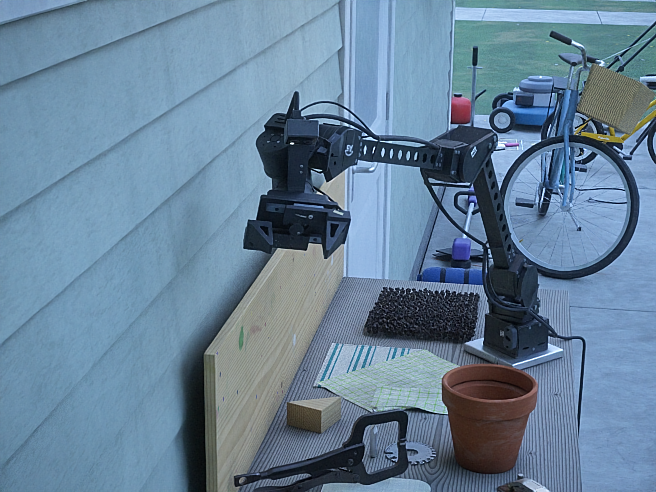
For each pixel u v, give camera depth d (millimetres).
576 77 5619
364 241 3687
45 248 1207
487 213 2247
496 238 2286
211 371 1713
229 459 1829
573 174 5660
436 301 2719
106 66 1361
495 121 8725
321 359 2420
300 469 1864
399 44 4349
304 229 1652
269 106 2192
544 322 2372
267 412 2095
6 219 1125
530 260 5674
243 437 1917
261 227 1604
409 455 2027
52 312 1247
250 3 2036
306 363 2400
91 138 1307
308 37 2579
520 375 2012
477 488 1921
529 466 1994
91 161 1338
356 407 2206
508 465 1970
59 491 1273
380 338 2533
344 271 3206
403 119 4675
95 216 1341
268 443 2063
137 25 1432
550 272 5622
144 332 1555
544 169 6132
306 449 2043
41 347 1216
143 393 1540
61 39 1207
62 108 1233
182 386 1740
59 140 1222
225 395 1779
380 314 2617
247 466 1959
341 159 1719
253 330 1944
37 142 1170
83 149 1283
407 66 4670
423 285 2860
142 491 1593
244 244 1624
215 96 1843
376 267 4056
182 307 1716
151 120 1505
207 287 1842
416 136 5203
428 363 2399
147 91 1495
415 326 2532
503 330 2408
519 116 8743
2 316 1107
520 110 8751
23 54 1118
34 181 1158
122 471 1490
